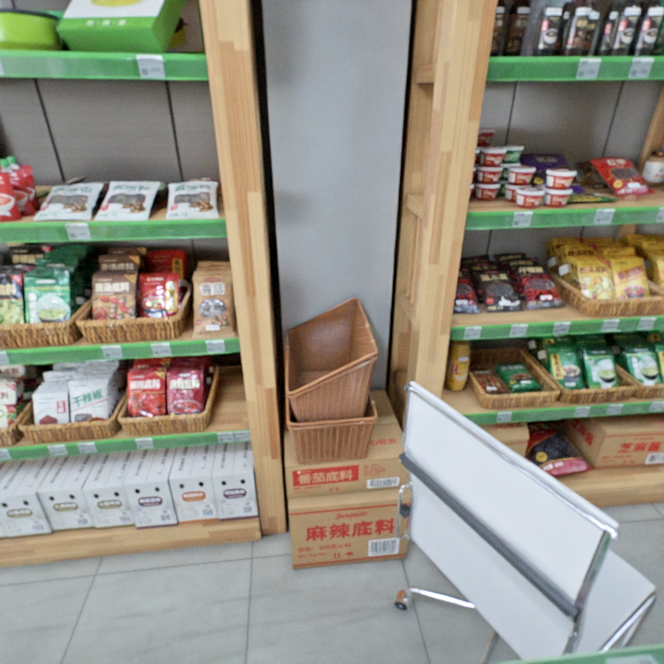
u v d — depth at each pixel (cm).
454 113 120.5
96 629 157.5
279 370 209.8
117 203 131.0
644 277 171.1
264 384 154.4
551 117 170.5
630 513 200.9
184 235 130.7
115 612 162.5
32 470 175.8
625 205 145.3
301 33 134.2
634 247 184.9
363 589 169.6
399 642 153.4
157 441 164.5
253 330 144.2
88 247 163.7
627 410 183.5
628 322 163.0
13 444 159.7
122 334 144.0
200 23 127.1
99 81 149.3
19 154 156.7
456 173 128.0
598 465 205.3
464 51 114.0
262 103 157.4
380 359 191.8
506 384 190.9
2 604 165.5
